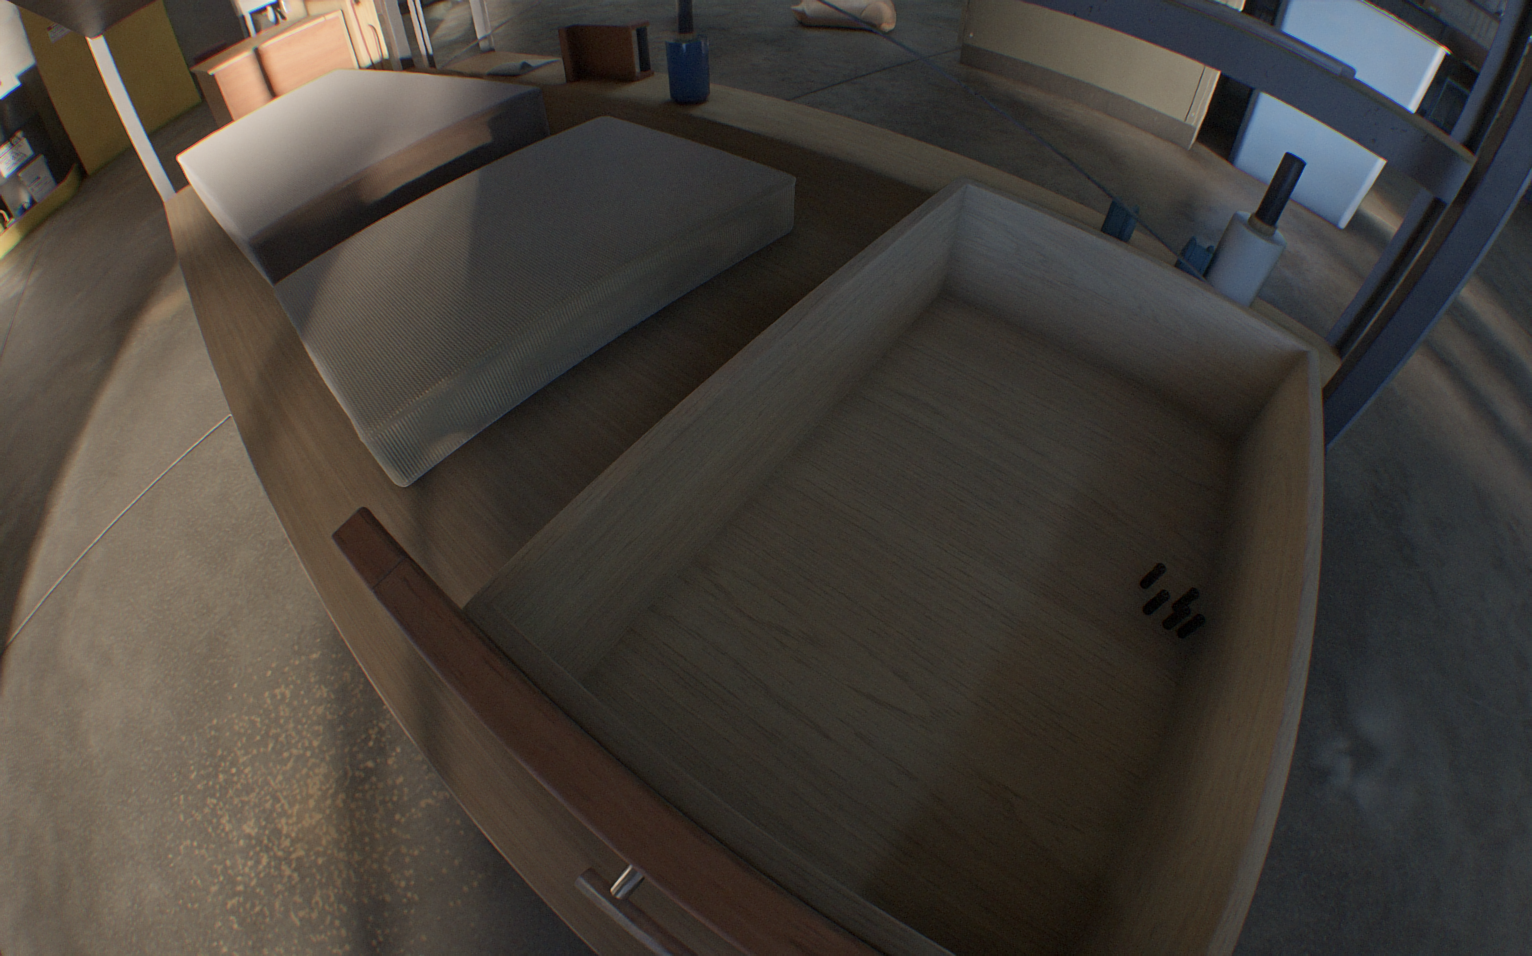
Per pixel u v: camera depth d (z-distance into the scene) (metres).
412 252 0.519
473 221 0.548
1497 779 0.411
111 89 0.673
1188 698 0.305
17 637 0.488
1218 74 1.278
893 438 0.442
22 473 0.688
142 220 1.407
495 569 0.400
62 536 0.608
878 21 2.019
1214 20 0.412
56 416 0.786
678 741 0.313
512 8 2.805
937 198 0.438
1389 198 1.693
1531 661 0.501
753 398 0.340
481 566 0.401
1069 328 0.494
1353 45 0.941
